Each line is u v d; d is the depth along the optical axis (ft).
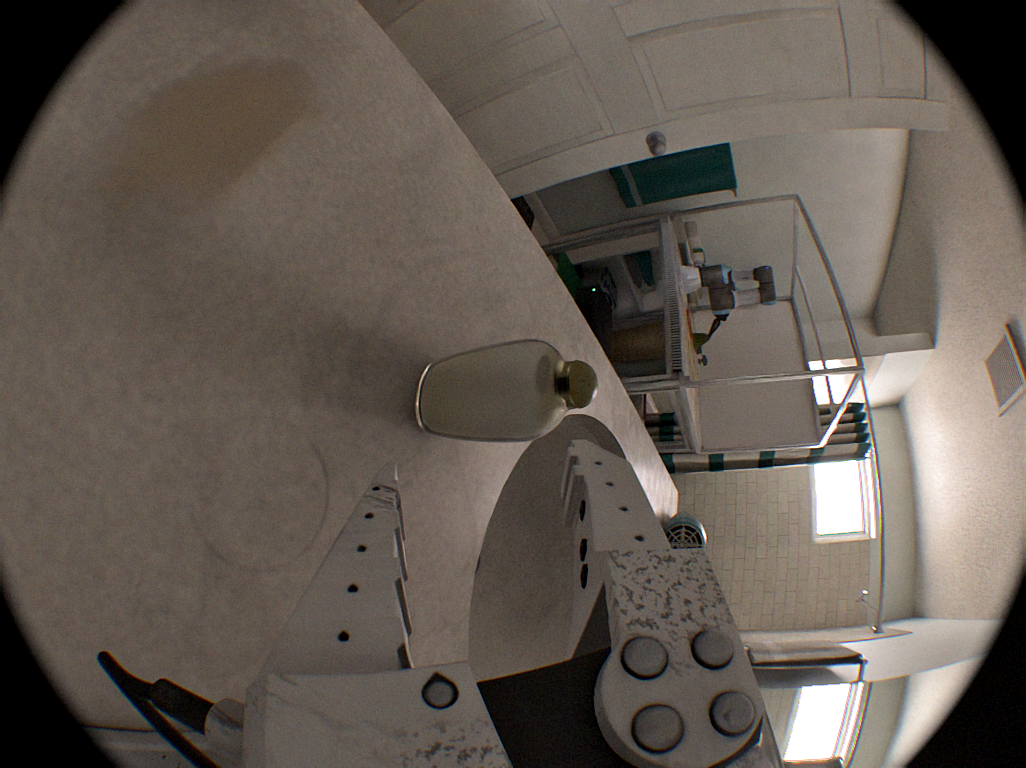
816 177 4.925
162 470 0.250
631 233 5.881
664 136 3.194
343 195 0.449
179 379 0.274
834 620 5.043
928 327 4.385
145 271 0.240
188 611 0.241
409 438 0.534
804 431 5.222
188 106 0.243
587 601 0.207
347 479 0.437
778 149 4.800
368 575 0.196
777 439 5.441
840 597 5.206
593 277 8.390
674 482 8.507
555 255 6.709
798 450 5.566
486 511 0.676
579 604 0.233
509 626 1.577
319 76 0.393
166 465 0.255
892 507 5.326
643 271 7.283
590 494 0.279
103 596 0.170
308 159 0.397
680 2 1.909
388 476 0.294
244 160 0.321
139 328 0.238
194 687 0.216
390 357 0.515
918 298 4.619
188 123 0.249
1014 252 1.552
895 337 4.857
